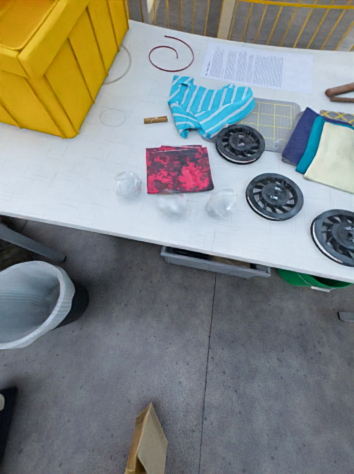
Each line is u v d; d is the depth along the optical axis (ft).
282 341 3.479
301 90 2.144
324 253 1.404
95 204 1.469
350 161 1.678
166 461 2.844
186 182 1.564
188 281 3.790
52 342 3.290
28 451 2.841
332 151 1.680
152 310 3.544
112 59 2.129
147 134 1.795
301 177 1.685
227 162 1.715
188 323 3.492
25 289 2.938
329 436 3.067
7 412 2.852
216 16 7.795
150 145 1.744
